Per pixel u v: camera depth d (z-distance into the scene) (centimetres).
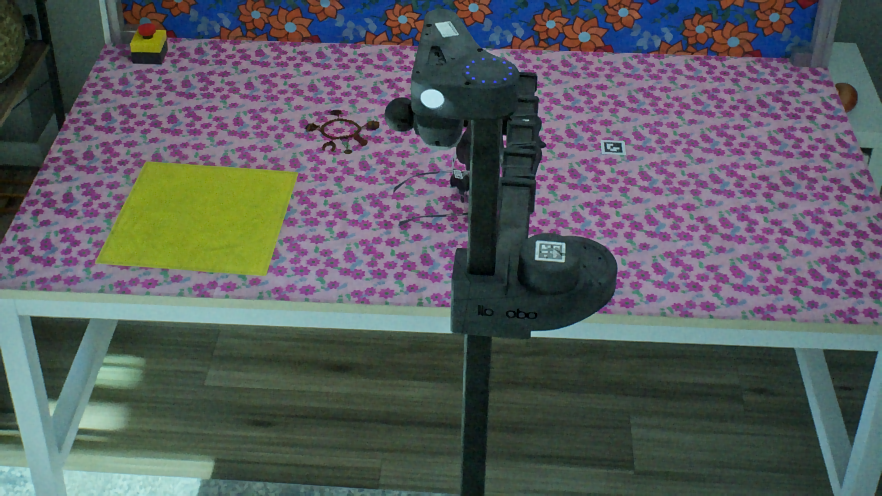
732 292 228.6
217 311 229.4
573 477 283.3
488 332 176.6
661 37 296.1
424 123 171.9
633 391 305.3
